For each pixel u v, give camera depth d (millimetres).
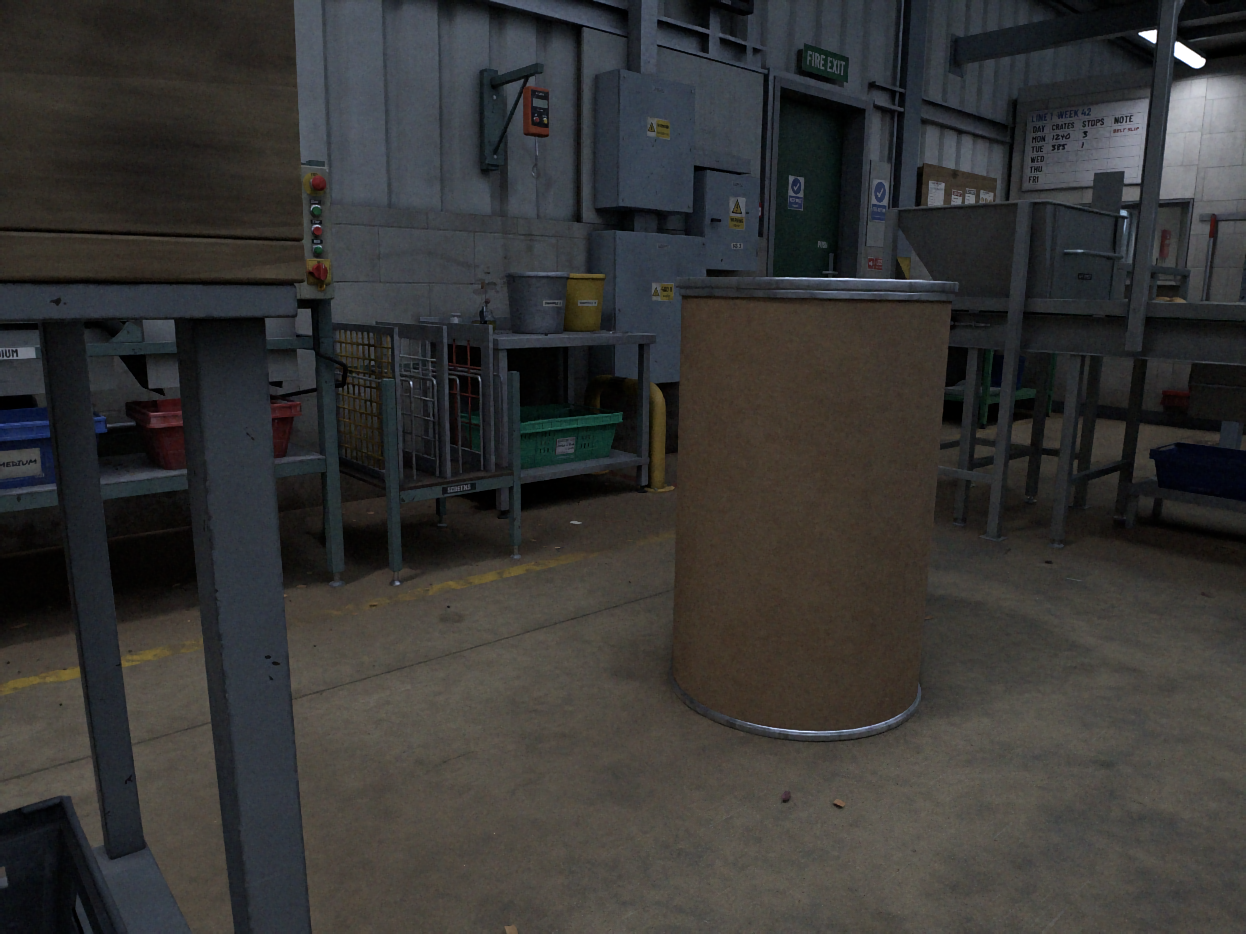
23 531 2852
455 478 2691
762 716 1746
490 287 3890
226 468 464
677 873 1325
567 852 1372
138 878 959
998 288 3160
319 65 3299
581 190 4143
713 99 4595
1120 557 2983
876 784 1576
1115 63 7946
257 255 437
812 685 1710
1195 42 5586
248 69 419
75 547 916
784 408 1616
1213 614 2445
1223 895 1271
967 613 2440
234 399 461
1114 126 6194
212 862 1324
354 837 1397
